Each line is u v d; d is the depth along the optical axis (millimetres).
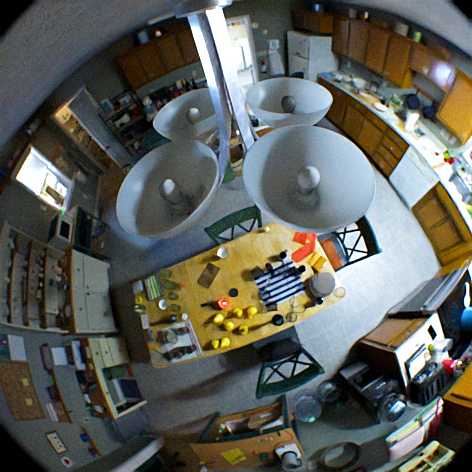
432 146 1507
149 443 1156
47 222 1815
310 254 1462
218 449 847
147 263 2532
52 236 1674
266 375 1719
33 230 1499
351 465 375
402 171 1953
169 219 431
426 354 746
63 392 891
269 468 656
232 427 1329
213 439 962
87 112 2007
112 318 2159
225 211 2649
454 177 1330
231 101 300
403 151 1796
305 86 461
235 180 2845
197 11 130
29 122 1359
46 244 1539
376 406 733
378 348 1177
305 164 404
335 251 1714
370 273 1960
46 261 1616
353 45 1591
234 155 2800
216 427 1472
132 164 2160
